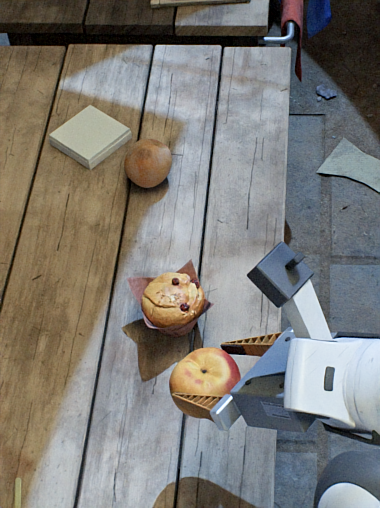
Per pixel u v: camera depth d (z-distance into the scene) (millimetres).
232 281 1399
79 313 1379
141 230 1467
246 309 1367
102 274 1420
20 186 1539
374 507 793
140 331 1353
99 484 1214
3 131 1619
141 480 1214
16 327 1370
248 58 1698
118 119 1621
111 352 1334
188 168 1542
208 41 1821
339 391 911
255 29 1743
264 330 1343
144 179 1483
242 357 1318
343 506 806
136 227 1472
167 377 1305
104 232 1470
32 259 1445
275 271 919
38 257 1447
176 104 1635
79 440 1254
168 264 1424
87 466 1230
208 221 1472
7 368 1328
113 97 1655
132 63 1707
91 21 1769
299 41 1876
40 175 1551
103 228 1475
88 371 1318
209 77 1672
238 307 1370
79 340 1350
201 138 1582
